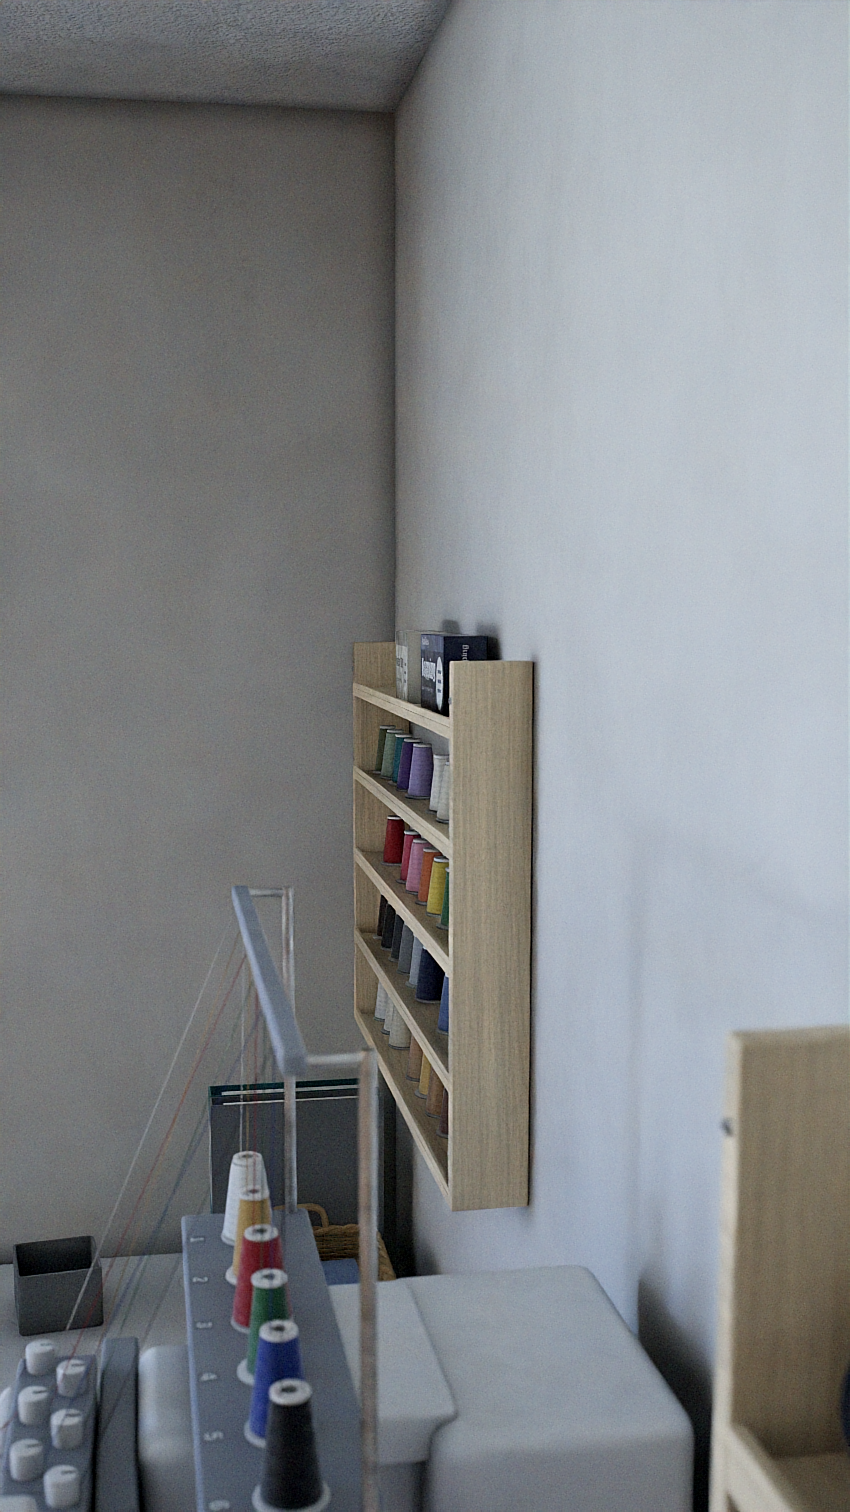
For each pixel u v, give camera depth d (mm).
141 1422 1022
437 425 2015
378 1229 2288
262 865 2392
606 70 1252
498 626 1685
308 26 1956
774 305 929
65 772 2325
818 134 861
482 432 1746
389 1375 1029
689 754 1094
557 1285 1185
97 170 2243
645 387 1174
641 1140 1217
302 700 2377
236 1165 1234
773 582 940
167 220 2268
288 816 2392
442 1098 1827
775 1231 629
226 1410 976
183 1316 2178
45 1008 2355
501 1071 1569
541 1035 1529
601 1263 1332
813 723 887
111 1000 2372
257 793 2380
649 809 1184
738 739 1002
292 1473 858
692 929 1094
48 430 2269
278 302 2309
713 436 1035
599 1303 1153
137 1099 2395
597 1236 1343
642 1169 1215
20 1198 2378
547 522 1470
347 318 2330
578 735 1378
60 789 2326
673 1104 1140
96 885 2350
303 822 2397
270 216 2294
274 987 932
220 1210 2242
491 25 1660
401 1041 2109
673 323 1108
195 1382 1012
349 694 2389
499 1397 1015
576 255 1353
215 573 2334
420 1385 1016
